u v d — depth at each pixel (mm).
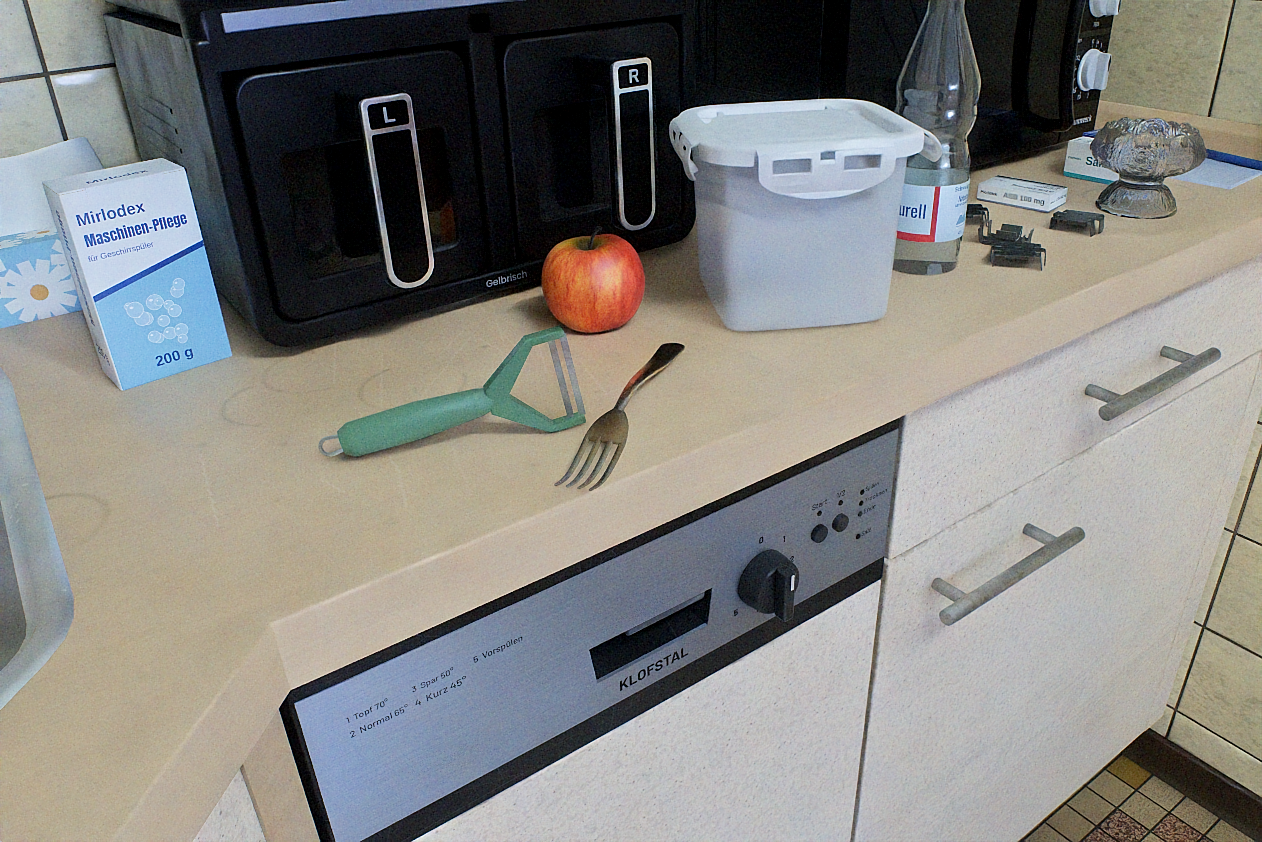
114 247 604
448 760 545
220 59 570
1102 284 744
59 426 597
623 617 586
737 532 620
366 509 500
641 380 586
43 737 366
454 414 539
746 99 975
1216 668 1288
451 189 693
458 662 521
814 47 879
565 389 556
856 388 607
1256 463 1162
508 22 668
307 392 625
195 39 560
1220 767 1328
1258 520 1179
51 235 755
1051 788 1202
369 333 709
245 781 441
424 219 636
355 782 510
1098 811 1369
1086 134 1029
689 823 725
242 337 712
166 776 351
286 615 427
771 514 634
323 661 446
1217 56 1053
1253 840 1311
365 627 453
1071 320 736
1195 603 1265
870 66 872
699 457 545
